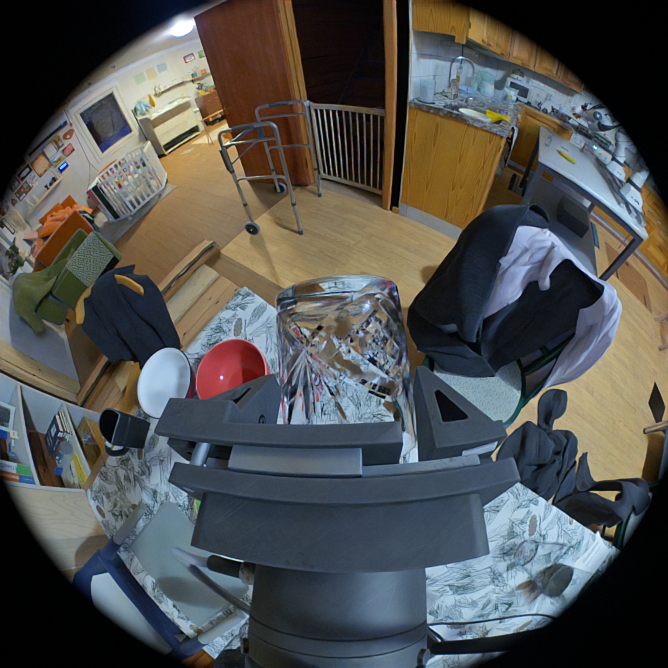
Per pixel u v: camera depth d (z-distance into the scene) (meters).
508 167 2.159
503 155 1.179
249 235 1.824
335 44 1.300
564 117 1.158
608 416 0.942
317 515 0.055
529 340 0.643
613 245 1.564
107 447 0.374
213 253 1.765
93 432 1.007
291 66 1.060
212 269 1.707
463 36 0.469
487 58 1.339
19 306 0.825
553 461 0.846
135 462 0.443
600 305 0.386
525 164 1.944
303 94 1.306
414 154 1.270
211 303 1.567
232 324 0.578
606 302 0.369
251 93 1.281
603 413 0.961
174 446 0.082
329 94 1.755
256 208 1.984
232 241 1.818
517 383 0.706
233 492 0.058
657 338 1.047
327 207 1.882
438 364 0.757
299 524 0.053
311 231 1.765
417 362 1.272
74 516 0.445
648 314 1.165
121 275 0.650
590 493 0.636
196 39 2.106
